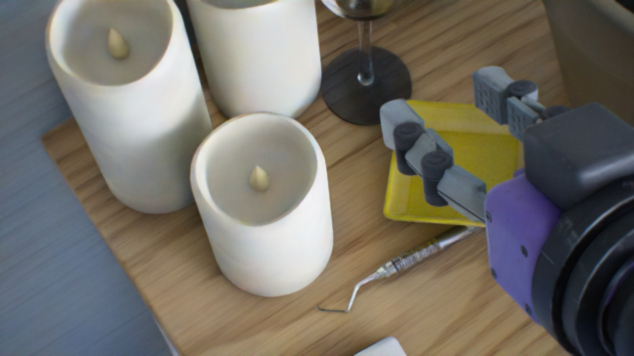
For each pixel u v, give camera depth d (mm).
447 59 769
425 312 695
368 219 723
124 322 1130
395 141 484
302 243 650
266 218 643
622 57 545
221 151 653
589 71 612
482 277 703
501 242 419
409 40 777
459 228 707
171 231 726
